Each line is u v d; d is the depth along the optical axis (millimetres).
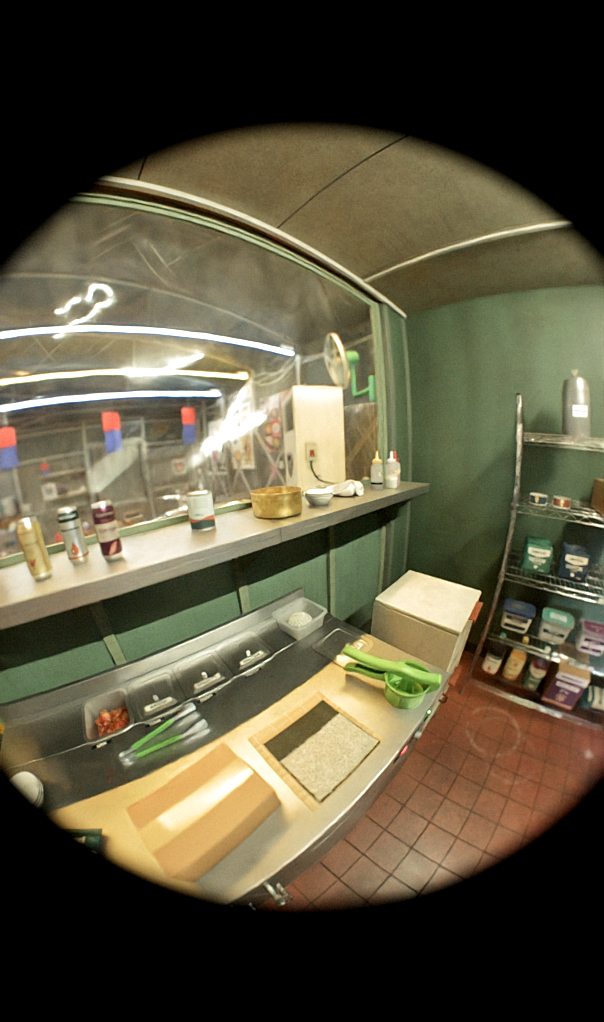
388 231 668
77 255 688
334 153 312
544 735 781
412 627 863
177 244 878
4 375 1600
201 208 498
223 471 4315
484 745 879
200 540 598
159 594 769
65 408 3362
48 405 3112
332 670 701
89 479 3928
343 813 297
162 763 378
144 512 4887
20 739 286
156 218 670
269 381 2953
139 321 1581
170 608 802
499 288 888
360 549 1554
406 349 1508
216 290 1398
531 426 1078
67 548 426
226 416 3945
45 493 3262
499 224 463
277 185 444
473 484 1431
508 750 797
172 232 792
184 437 3425
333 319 1775
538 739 777
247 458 3596
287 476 2256
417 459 1695
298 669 712
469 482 1449
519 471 897
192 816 226
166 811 224
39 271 694
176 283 1258
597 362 684
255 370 3046
